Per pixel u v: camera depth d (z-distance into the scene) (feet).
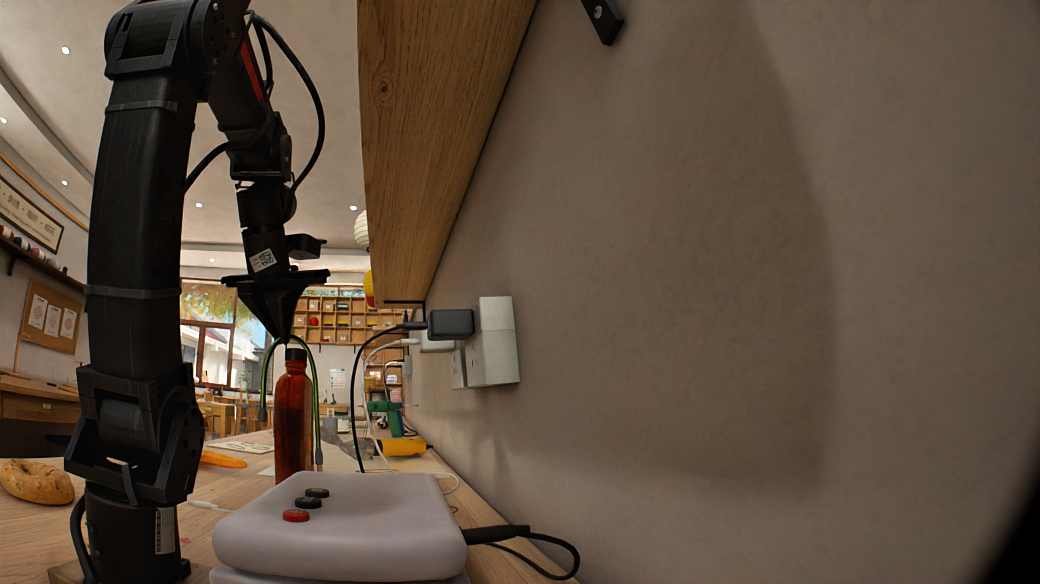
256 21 1.001
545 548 0.801
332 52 11.004
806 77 0.277
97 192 0.570
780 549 0.217
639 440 0.537
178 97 0.669
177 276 0.703
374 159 1.698
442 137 1.587
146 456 0.507
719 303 0.414
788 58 0.296
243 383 18.552
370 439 2.522
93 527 0.352
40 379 4.963
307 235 1.713
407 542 0.418
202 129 13.407
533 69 1.085
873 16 0.178
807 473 0.228
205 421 21.151
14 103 8.938
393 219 2.243
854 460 0.179
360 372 25.024
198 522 0.845
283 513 0.452
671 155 0.521
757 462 0.300
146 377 0.550
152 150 0.606
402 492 0.669
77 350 6.486
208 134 13.728
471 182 1.912
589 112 0.772
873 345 0.195
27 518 0.389
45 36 7.581
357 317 25.856
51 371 5.389
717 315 0.416
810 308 0.277
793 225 0.308
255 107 1.179
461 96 1.374
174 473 0.502
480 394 1.614
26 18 6.666
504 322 1.220
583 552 0.622
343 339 25.073
